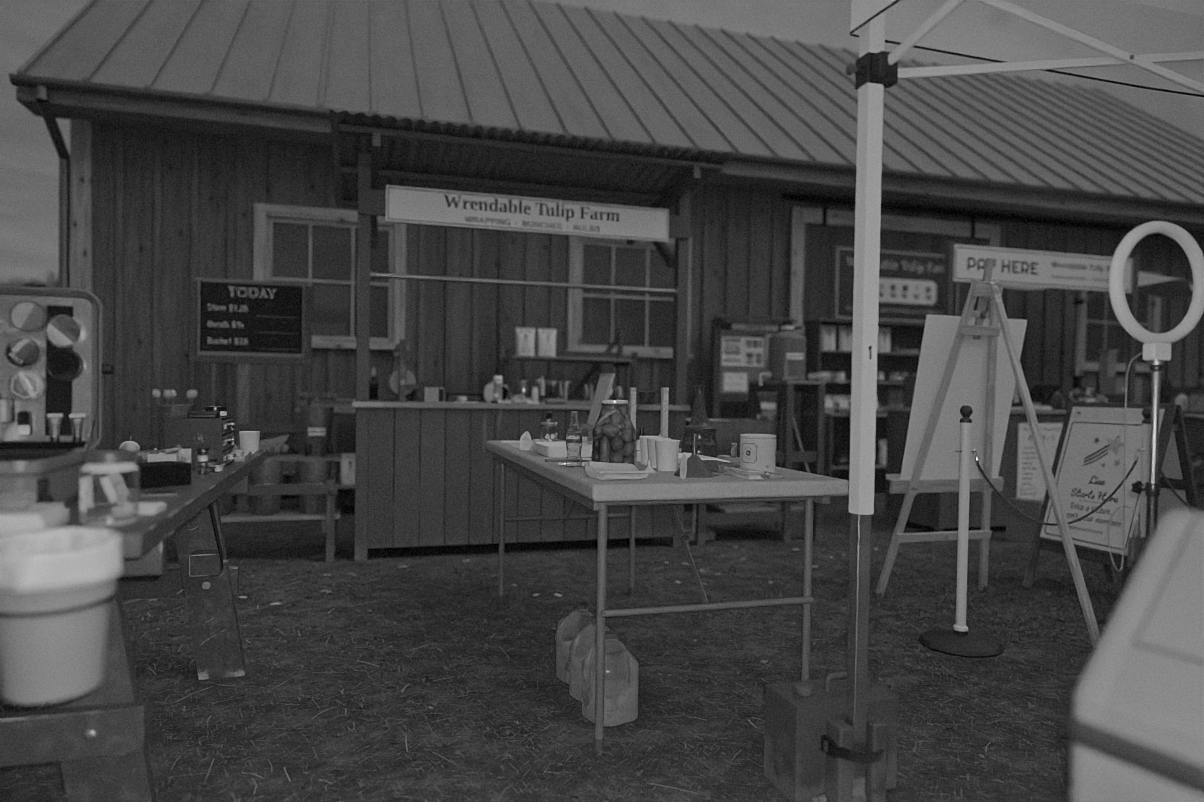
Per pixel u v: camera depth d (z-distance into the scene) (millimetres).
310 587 3926
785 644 3163
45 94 5647
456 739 2255
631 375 6785
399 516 4618
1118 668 879
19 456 1647
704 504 5193
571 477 2277
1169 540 939
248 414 6246
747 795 1967
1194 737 787
